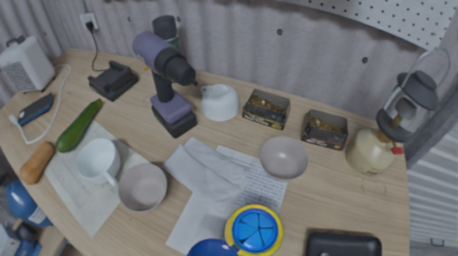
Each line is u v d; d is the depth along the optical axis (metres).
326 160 0.425
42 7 0.605
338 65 0.463
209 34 0.534
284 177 0.388
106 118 0.502
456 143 0.372
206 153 0.432
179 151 0.418
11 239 0.440
